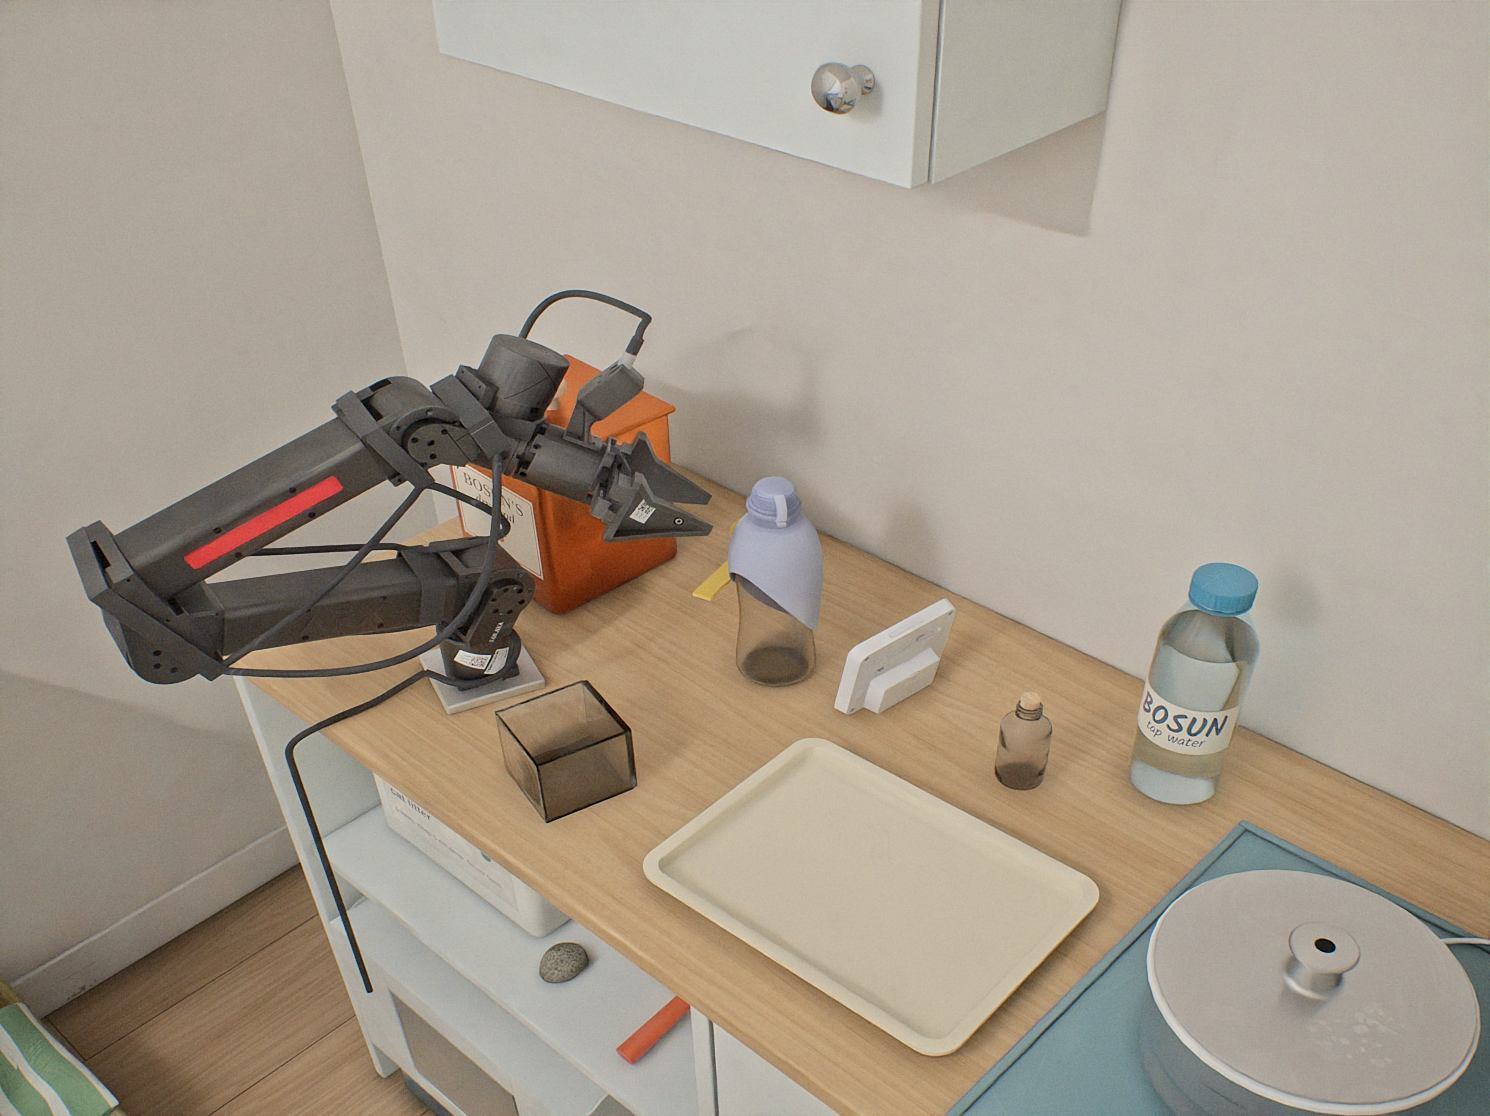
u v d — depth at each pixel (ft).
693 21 3.160
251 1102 6.158
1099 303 3.689
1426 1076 2.798
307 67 5.305
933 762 3.999
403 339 6.174
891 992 3.367
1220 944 3.068
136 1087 6.226
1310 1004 2.930
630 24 3.294
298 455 3.568
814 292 4.358
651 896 3.629
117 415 5.419
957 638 4.435
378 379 6.211
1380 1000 2.941
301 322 5.801
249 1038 6.417
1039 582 4.363
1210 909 3.143
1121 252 3.566
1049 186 3.606
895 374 4.310
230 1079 6.250
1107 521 4.054
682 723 4.145
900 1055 3.244
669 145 4.447
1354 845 3.726
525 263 5.283
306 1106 6.137
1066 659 4.345
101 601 3.356
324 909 5.430
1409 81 2.907
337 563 6.535
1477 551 3.346
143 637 3.473
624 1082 4.395
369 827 5.270
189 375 5.555
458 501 4.636
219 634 3.661
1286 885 3.192
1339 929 2.949
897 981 3.392
